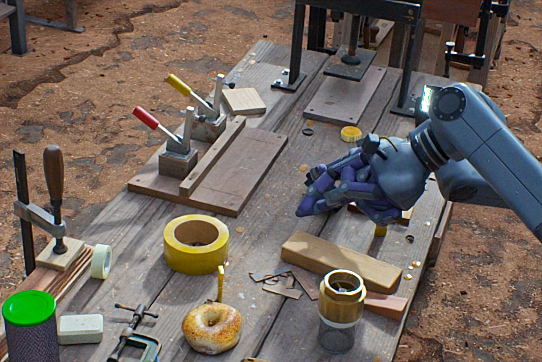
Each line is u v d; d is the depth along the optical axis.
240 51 4.112
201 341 1.312
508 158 1.122
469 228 3.041
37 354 1.170
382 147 1.295
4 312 1.150
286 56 2.221
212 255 1.467
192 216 1.539
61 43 4.028
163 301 1.421
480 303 2.712
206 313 1.358
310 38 2.517
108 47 4.052
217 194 1.654
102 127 3.447
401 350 2.494
